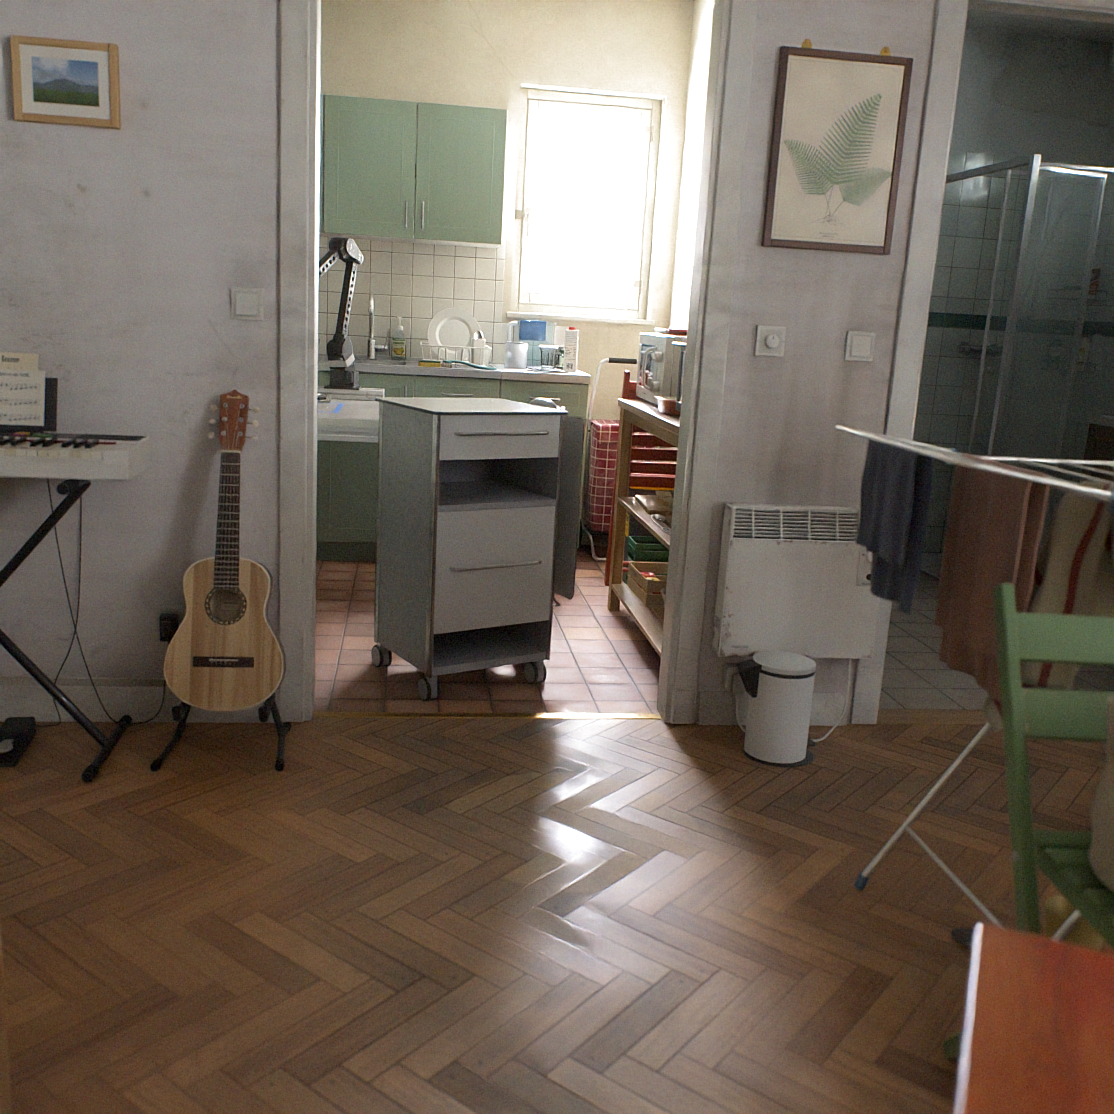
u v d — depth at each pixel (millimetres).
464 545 3207
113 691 2983
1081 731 1577
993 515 1832
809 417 3074
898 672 3819
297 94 2704
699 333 2977
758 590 3059
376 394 4371
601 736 3094
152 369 2819
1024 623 1616
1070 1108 753
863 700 3275
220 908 2118
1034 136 5490
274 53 2691
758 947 2091
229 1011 1816
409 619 3324
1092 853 1471
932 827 2643
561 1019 1845
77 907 2094
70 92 2634
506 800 2656
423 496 3183
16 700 2950
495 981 1938
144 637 2971
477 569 3219
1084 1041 826
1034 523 1775
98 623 2947
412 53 5034
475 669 3322
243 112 2712
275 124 2727
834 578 3081
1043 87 5441
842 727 3272
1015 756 1556
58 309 2758
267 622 2800
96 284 2757
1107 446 4758
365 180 4820
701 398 3006
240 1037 1754
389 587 3430
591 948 2056
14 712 2956
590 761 2916
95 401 2819
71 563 2902
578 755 2951
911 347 3050
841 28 2851
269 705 2829
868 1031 1860
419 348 5326
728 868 2387
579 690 3461
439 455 3095
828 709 3268
